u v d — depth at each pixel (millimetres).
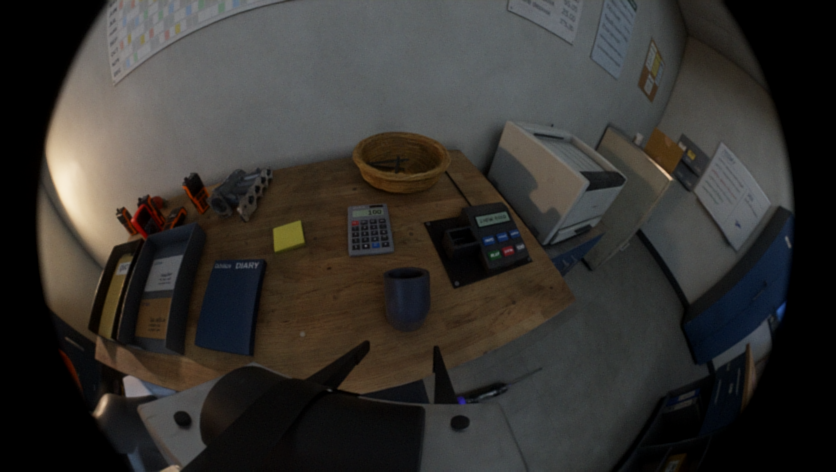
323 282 394
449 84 643
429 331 352
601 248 1251
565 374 840
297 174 632
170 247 353
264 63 399
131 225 306
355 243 454
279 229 458
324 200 558
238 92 420
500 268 452
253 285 341
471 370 894
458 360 317
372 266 435
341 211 535
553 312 387
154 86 221
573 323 1073
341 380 108
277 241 433
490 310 389
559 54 606
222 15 222
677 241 1219
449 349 331
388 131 716
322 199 560
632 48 557
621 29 465
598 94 808
